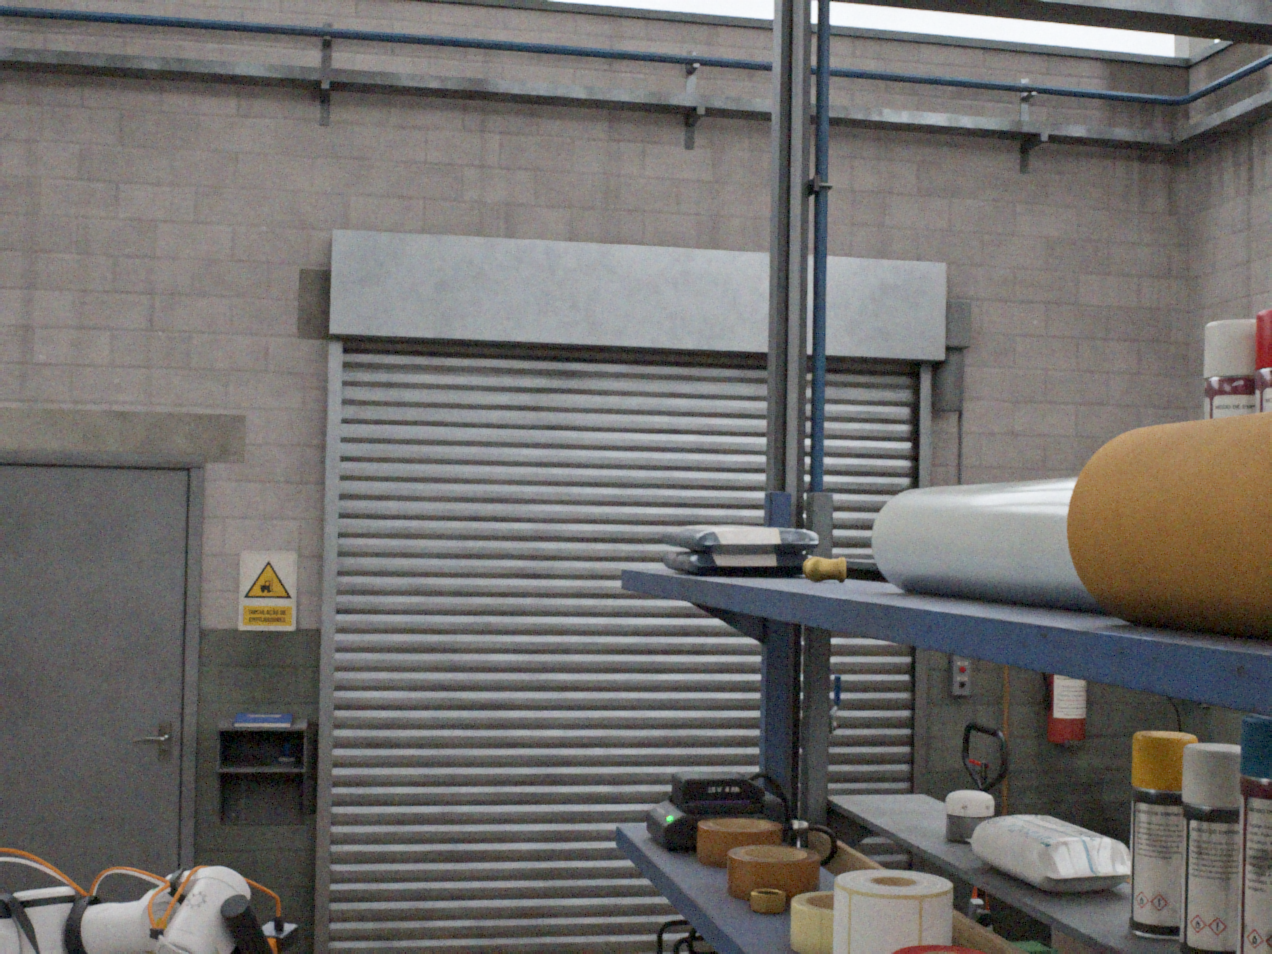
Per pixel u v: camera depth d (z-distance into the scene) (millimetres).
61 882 6130
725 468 6645
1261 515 800
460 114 6504
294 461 6341
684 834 2181
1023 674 6901
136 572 6216
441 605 6398
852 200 6812
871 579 2440
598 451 6551
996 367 6916
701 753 6564
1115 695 6980
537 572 6475
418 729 6355
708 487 6631
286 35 6380
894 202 6848
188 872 1921
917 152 6874
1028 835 1821
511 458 6476
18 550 6134
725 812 2206
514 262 6308
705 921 1824
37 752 6127
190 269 6285
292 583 6320
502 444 6474
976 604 1296
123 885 6173
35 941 1942
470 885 6364
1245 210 6668
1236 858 1475
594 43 6618
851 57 6829
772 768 2388
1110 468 978
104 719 6178
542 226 6556
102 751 6173
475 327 6272
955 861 1949
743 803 2222
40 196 6183
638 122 6644
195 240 6291
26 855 1994
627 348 6465
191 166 6296
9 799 6102
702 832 2108
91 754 6165
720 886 1970
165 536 6241
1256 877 1390
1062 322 6980
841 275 6562
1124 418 7024
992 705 6870
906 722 6735
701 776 2234
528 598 6471
